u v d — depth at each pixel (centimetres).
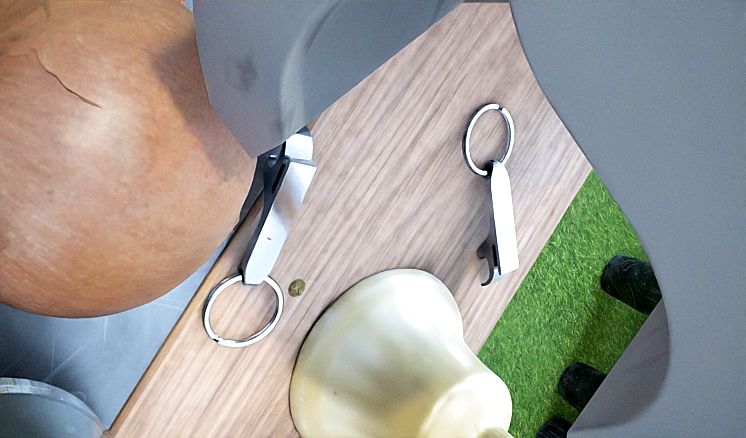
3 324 20.7
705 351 7.1
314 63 9.8
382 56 11.8
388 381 26.1
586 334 207.2
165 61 14.2
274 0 8.2
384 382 26.2
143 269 14.8
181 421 25.4
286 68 9.1
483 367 26.5
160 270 15.1
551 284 189.8
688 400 7.7
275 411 27.7
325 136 24.9
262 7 8.5
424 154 27.8
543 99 30.6
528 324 191.5
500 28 28.0
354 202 26.6
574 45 5.9
